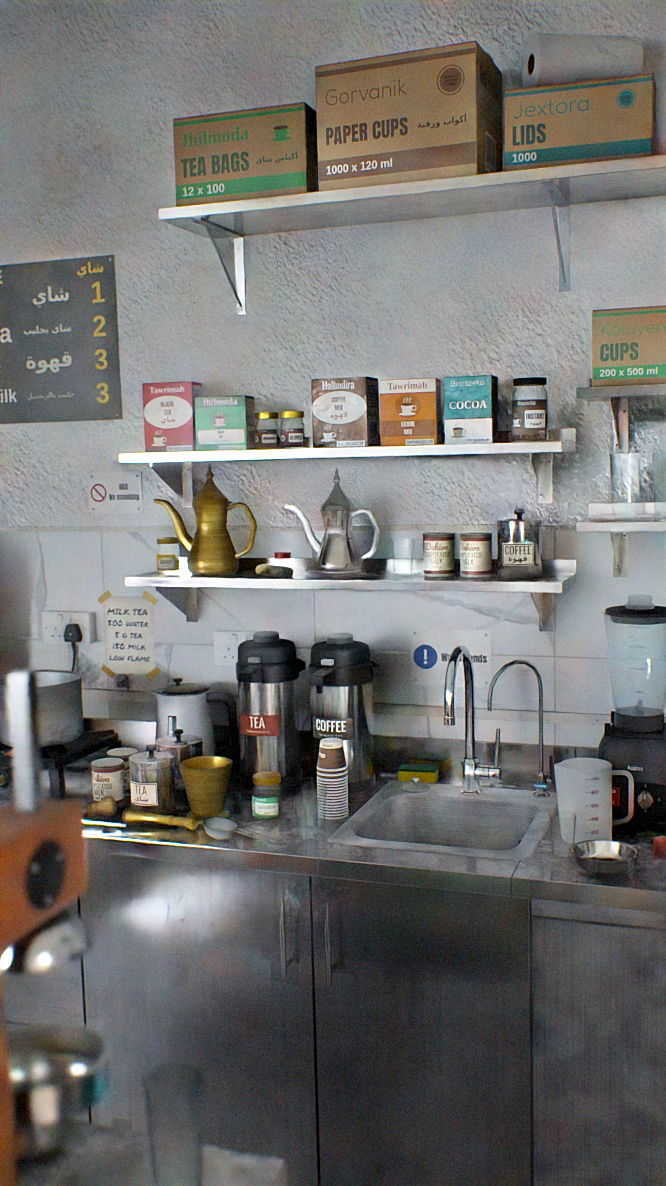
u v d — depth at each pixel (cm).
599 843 223.2
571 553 270.4
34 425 315.0
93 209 301.4
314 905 234.4
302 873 231.2
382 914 229.6
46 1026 113.5
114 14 293.1
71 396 309.6
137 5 290.7
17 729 103.8
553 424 268.3
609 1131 219.1
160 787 257.0
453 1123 229.7
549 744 277.4
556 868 220.3
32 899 99.2
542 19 258.7
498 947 222.3
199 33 286.1
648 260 257.1
